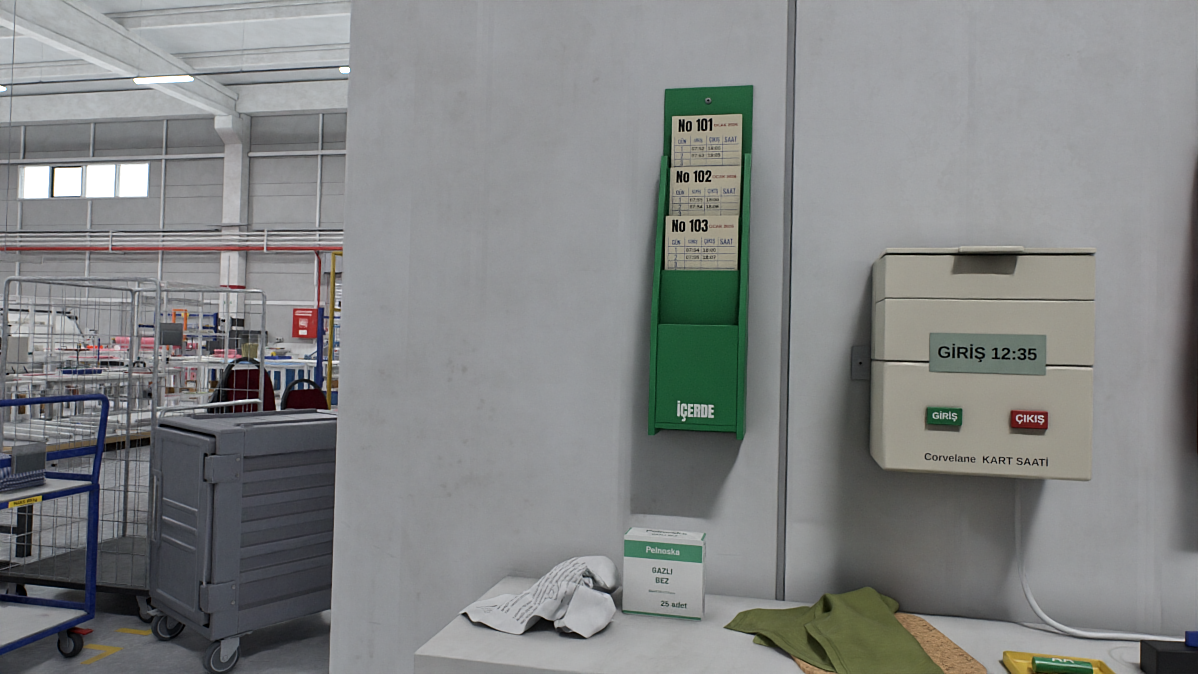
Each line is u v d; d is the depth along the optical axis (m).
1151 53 0.869
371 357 1.054
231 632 2.783
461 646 0.770
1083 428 0.766
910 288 0.803
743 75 0.961
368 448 1.052
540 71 1.015
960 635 0.834
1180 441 0.853
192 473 2.837
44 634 2.752
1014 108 0.896
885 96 0.926
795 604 0.922
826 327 0.933
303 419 3.073
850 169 0.932
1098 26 0.880
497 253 1.021
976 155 0.903
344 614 1.053
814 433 0.933
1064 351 0.772
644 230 0.981
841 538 0.923
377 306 1.054
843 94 0.936
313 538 3.039
